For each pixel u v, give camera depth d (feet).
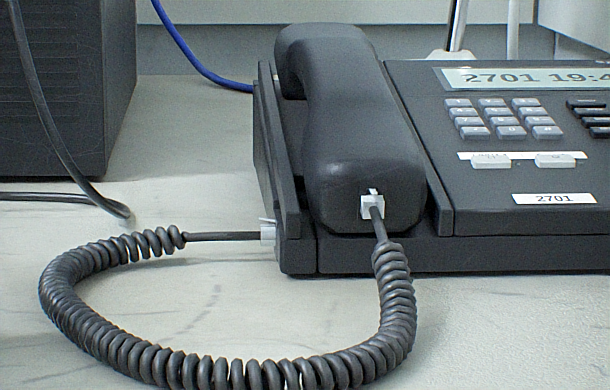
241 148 2.367
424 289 1.557
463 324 1.435
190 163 2.238
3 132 2.053
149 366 1.236
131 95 2.779
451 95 1.984
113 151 2.331
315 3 3.344
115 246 1.613
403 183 1.550
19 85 2.038
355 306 1.493
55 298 1.398
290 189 1.623
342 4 3.350
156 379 1.228
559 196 1.617
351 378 1.234
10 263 1.648
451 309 1.485
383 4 3.359
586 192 1.635
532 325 1.434
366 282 1.583
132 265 1.644
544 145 1.790
